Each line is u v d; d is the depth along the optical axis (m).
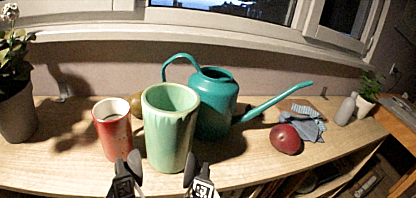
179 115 0.258
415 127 0.610
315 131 0.517
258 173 0.372
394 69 0.912
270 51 0.544
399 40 0.790
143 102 0.266
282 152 0.438
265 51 0.590
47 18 0.384
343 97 0.843
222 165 0.380
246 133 0.486
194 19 0.520
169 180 0.326
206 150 0.412
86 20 0.430
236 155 0.411
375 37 0.734
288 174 0.388
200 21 0.528
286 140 0.406
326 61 0.692
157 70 0.531
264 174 0.371
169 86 0.332
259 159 0.409
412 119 0.694
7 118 0.242
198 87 0.382
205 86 0.379
